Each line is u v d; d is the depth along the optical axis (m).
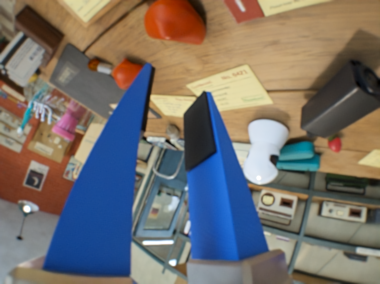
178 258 1.786
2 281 0.825
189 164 0.067
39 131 2.855
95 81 0.325
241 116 0.278
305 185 1.472
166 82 0.258
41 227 2.316
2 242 1.302
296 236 1.029
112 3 0.125
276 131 0.245
